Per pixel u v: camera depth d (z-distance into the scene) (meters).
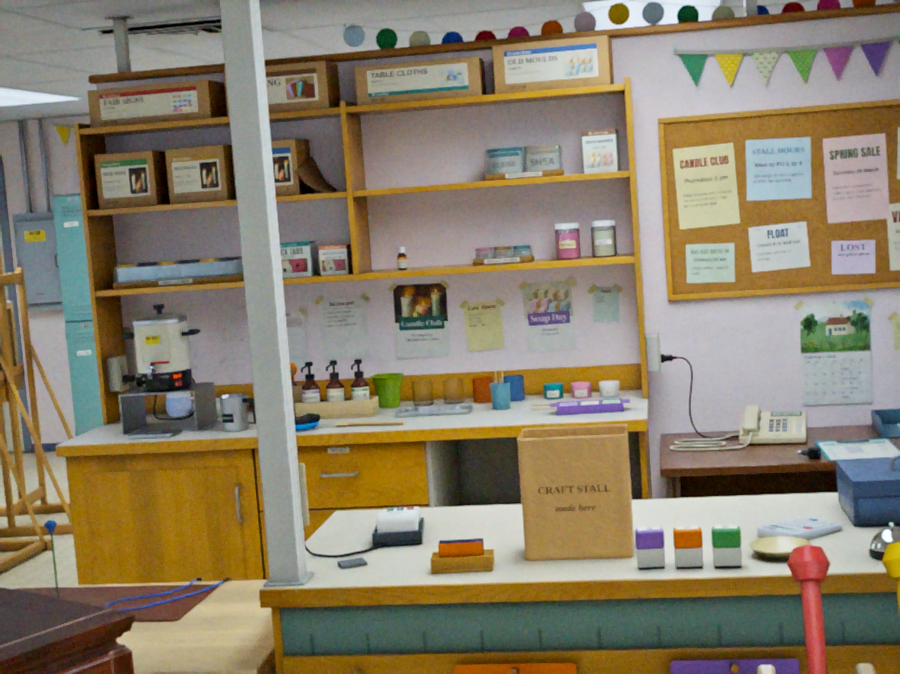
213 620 3.065
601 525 2.724
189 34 5.526
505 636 2.660
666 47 4.761
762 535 2.800
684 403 4.891
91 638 2.172
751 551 2.705
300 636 2.722
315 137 4.979
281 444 2.681
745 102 4.743
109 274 5.063
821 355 4.797
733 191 4.768
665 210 4.804
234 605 3.169
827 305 4.774
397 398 4.882
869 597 2.548
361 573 2.751
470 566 2.703
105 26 5.306
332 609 2.706
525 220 4.901
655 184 4.819
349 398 4.807
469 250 4.943
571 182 4.862
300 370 5.086
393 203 4.964
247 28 2.598
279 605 2.688
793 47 4.686
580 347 4.923
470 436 4.373
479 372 4.968
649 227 4.839
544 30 4.943
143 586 3.373
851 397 4.798
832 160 4.707
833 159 4.706
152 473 4.584
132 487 4.600
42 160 9.773
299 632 2.721
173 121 4.815
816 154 4.713
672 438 4.803
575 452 2.715
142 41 5.733
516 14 5.853
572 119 4.836
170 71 5.011
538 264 4.682
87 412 9.562
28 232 9.767
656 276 4.855
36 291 9.809
